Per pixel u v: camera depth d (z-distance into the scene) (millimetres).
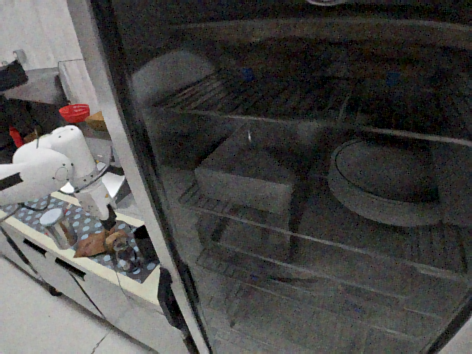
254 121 788
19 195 443
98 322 1695
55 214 938
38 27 1525
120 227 1068
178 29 389
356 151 611
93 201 644
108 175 1269
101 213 667
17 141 1850
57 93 1741
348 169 554
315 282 680
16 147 1919
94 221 1112
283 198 519
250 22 336
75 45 1494
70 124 1701
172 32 397
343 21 290
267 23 332
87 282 1157
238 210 777
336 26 301
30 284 1975
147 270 883
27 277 2035
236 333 977
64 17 1411
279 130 767
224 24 352
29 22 1557
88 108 1582
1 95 1398
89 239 1007
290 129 751
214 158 675
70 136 550
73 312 1762
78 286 1301
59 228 937
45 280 1735
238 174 519
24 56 1774
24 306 1810
